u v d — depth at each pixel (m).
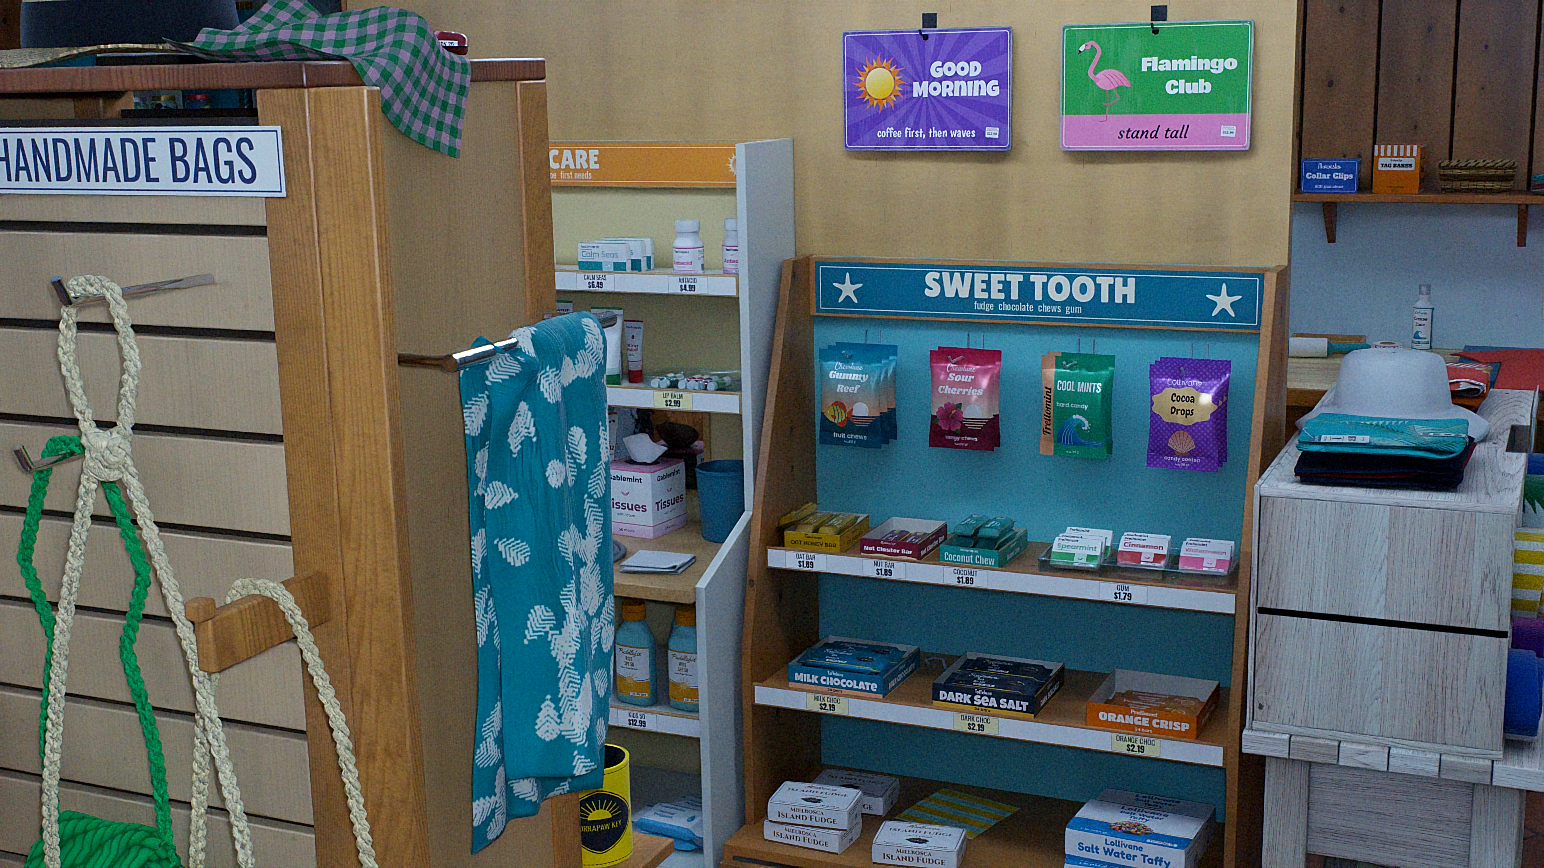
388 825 1.338
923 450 3.120
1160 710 2.806
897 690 2.999
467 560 1.467
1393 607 2.459
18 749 1.488
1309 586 2.500
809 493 3.189
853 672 2.987
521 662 1.443
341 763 1.256
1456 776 2.455
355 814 1.261
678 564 2.985
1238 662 2.680
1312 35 5.060
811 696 2.967
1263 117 2.796
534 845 1.593
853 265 3.086
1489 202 4.769
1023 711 2.858
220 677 1.381
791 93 3.109
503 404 1.378
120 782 1.447
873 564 2.947
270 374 1.303
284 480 1.317
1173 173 2.869
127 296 1.231
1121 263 2.916
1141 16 2.842
